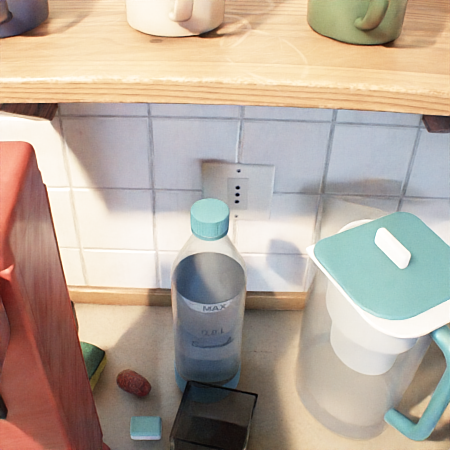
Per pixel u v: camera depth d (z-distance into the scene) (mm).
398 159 676
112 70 387
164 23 418
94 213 737
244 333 804
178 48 414
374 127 649
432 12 494
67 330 482
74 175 698
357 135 656
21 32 430
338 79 385
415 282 538
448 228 744
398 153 670
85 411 547
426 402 721
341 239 581
